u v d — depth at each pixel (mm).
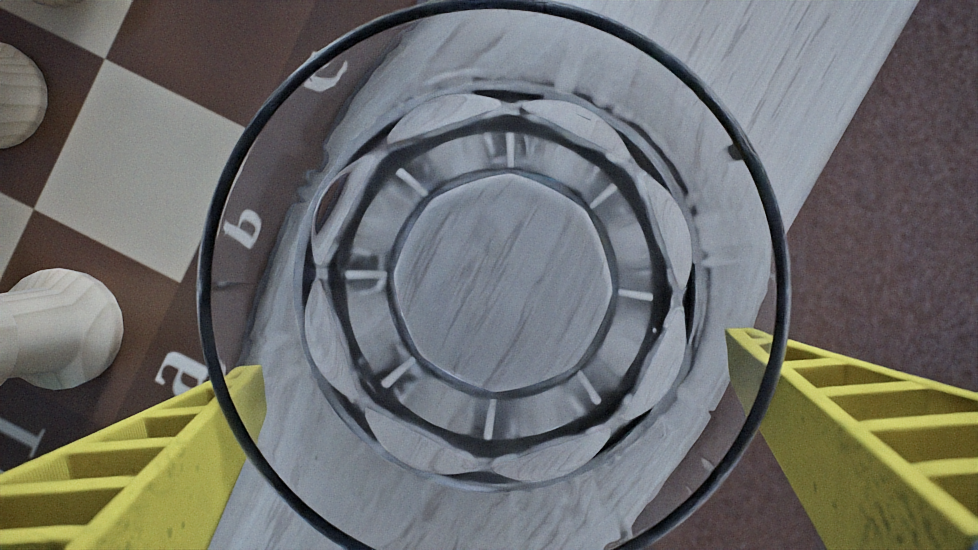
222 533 212
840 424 98
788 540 945
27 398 201
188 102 198
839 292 939
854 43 204
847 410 108
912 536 82
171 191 199
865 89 204
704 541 950
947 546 75
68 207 200
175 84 198
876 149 936
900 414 109
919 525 80
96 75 199
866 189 937
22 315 170
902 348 937
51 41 200
